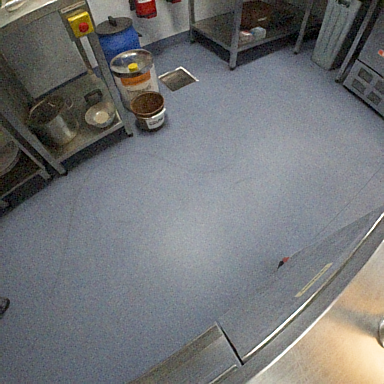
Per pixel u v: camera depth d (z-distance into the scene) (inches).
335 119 58.49
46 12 23.72
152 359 34.20
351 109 60.65
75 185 50.14
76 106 53.80
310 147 53.83
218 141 54.91
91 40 32.09
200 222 45.56
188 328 36.61
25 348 33.86
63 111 42.90
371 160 51.98
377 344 6.26
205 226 45.15
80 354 34.16
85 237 44.40
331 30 58.08
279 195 47.93
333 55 63.66
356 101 62.49
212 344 19.22
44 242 43.87
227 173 50.68
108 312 37.81
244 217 45.84
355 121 58.33
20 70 50.28
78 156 54.00
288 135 55.62
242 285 39.79
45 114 42.12
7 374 31.02
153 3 53.52
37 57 50.94
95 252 42.97
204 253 42.69
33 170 44.61
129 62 50.70
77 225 45.62
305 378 6.02
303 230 44.20
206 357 16.29
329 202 46.88
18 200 48.65
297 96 62.71
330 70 69.90
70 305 38.18
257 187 48.92
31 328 35.75
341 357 6.21
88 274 40.97
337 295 7.29
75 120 48.38
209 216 46.10
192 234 44.45
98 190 49.39
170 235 44.43
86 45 57.53
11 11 23.54
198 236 44.24
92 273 41.06
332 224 44.55
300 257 28.91
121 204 47.70
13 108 42.03
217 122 57.84
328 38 60.80
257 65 69.96
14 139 35.58
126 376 32.75
